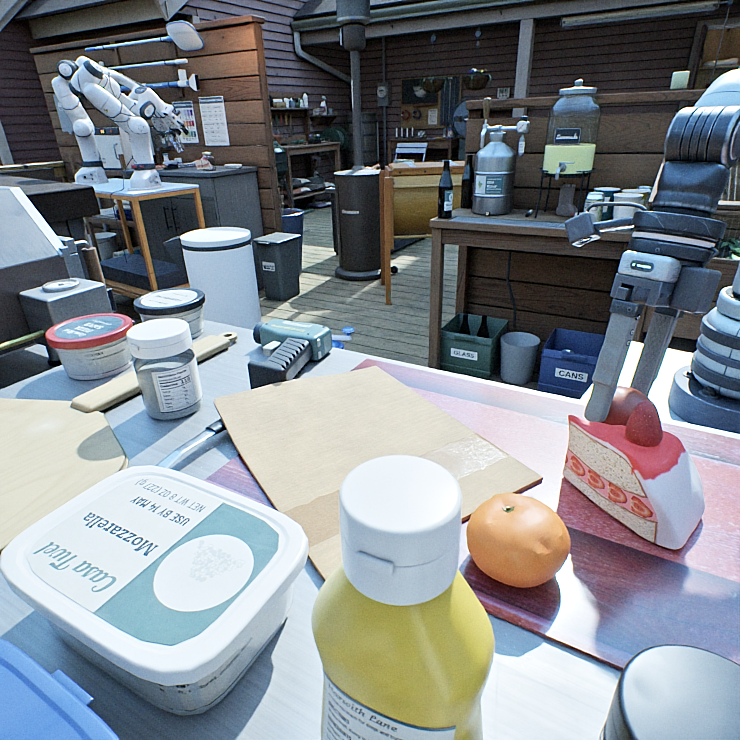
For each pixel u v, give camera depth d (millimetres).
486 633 184
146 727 286
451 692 172
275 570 305
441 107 8003
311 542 396
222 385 652
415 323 3312
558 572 345
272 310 3620
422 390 617
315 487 454
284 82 7170
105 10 5822
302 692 300
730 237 1934
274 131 7195
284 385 594
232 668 290
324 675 206
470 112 2326
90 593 295
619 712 173
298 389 595
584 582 360
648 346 492
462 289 2614
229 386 649
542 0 5610
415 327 3248
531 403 582
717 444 502
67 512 357
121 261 3693
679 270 421
